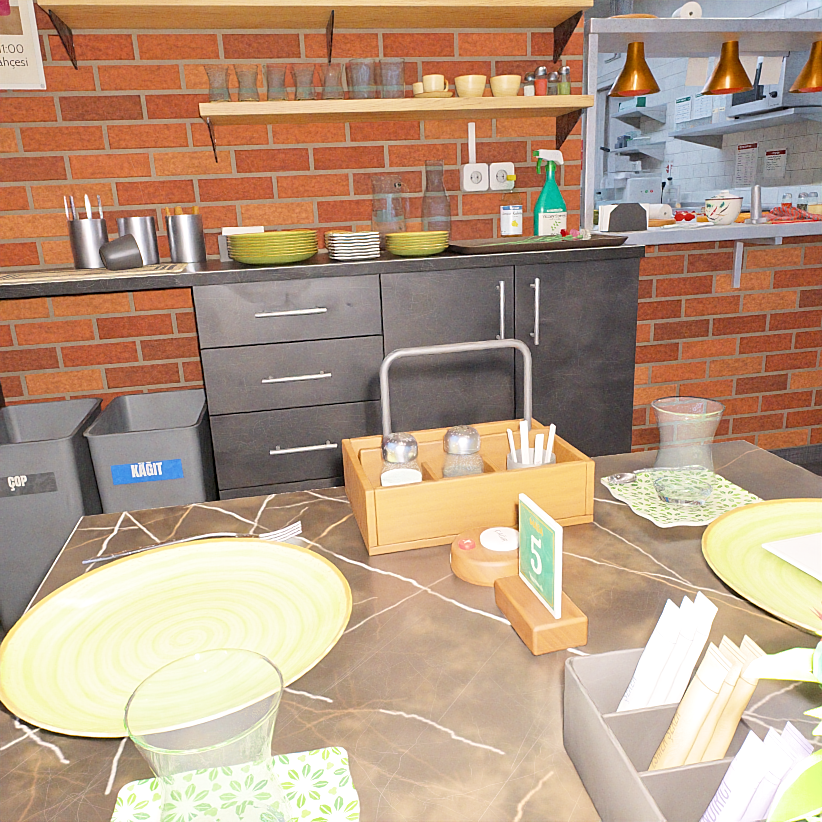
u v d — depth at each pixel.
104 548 0.646
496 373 1.877
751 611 0.503
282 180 2.091
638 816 0.294
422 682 0.445
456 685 0.441
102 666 0.464
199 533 0.667
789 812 0.171
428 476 0.646
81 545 0.654
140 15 1.790
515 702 0.423
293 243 1.716
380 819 0.347
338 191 2.129
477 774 0.371
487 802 0.354
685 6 2.251
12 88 1.893
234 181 2.067
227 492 1.821
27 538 1.779
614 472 0.767
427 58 2.081
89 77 1.926
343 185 2.127
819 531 0.593
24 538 1.777
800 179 4.522
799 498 0.681
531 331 1.865
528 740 0.393
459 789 0.362
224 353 1.726
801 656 0.211
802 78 2.434
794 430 2.684
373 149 2.119
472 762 0.379
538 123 2.191
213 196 2.067
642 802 0.289
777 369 2.594
